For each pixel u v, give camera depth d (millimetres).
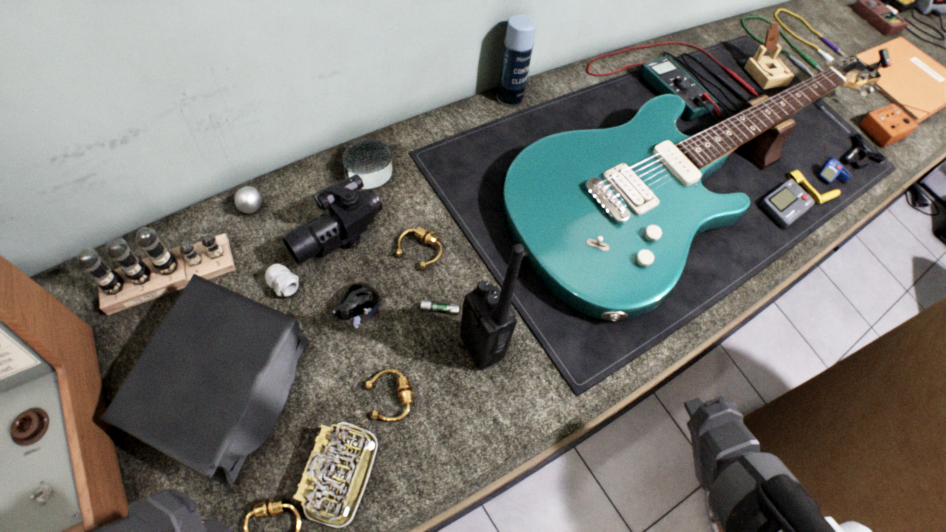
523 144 927
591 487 1381
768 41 1062
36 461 505
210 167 782
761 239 861
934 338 750
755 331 1675
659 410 1511
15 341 507
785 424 1117
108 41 544
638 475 1405
